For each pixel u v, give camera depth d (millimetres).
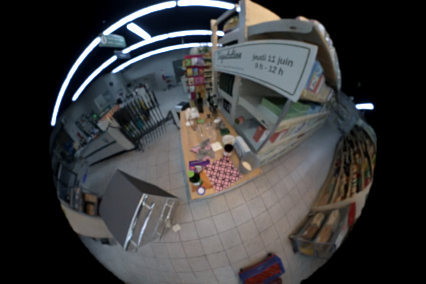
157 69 4089
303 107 382
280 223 786
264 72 257
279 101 497
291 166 1405
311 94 245
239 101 683
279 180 1262
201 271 396
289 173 1315
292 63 134
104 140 1104
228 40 419
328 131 2264
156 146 1843
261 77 285
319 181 1031
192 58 1367
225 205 1100
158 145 1861
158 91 5139
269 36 247
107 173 1262
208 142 727
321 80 201
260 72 276
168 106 3203
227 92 835
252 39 286
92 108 2030
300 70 124
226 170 574
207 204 1117
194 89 2037
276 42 128
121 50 854
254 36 266
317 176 1121
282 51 136
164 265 379
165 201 723
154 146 1844
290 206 922
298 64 118
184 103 2150
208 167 592
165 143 1895
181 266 428
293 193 1054
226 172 565
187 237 778
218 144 721
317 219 430
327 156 1391
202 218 980
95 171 1200
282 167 1418
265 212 959
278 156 1447
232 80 660
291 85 180
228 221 942
